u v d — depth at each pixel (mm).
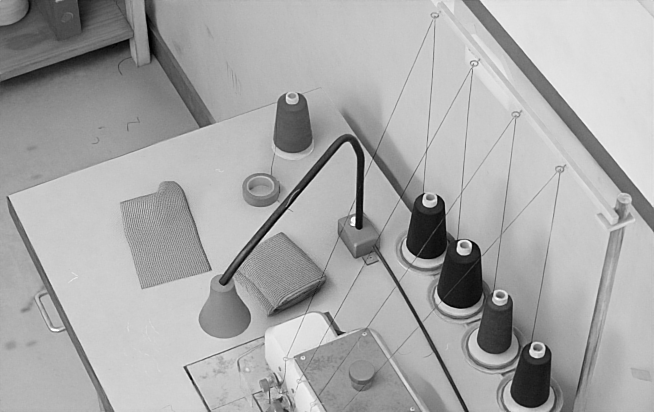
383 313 2388
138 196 2551
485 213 2384
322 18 2738
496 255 2400
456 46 2270
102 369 2337
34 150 3683
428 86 2416
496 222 2357
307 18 2808
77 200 2549
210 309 2182
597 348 1912
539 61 2048
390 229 2492
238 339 2365
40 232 2509
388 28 2481
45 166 3649
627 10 1795
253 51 3167
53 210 2537
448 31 2277
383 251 2464
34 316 3374
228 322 2183
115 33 3751
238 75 3320
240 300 2192
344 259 2456
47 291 2483
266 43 3073
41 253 2481
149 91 3795
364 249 2445
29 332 3347
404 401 2080
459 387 2298
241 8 3141
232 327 2188
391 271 2425
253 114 2660
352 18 2608
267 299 2385
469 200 2423
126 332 2379
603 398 2217
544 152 2127
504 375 2154
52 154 3673
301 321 2178
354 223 2451
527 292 2340
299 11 2834
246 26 3152
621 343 2107
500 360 2156
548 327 2312
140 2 3702
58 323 3360
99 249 2483
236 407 2286
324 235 2488
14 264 3466
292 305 2401
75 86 3814
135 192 2556
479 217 2410
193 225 2505
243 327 2199
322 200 2534
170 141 2626
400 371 2122
